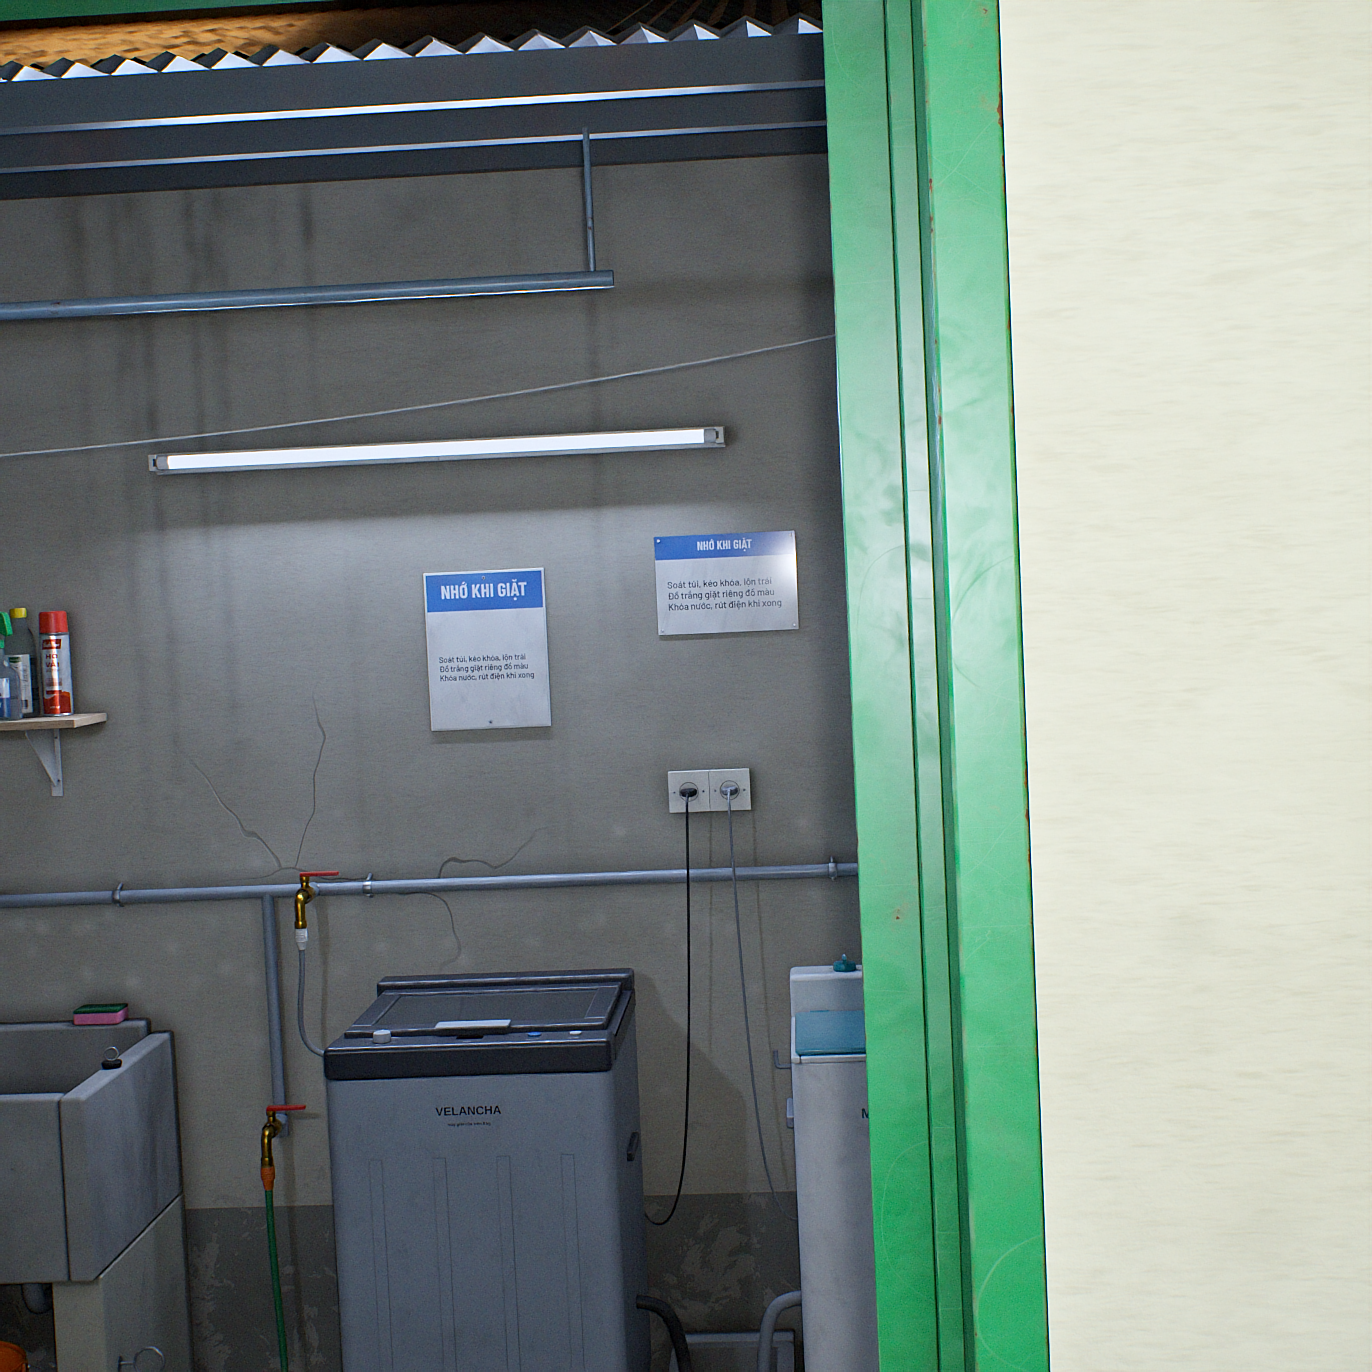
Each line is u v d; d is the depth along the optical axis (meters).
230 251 4.350
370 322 4.342
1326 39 0.906
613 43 2.994
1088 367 0.920
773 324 4.297
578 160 4.197
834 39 1.048
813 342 4.294
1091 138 0.914
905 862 1.067
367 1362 3.805
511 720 4.368
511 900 4.392
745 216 4.288
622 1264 3.797
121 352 4.374
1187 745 0.926
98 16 7.041
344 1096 3.780
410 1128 3.777
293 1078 4.439
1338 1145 0.932
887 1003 1.073
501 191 4.312
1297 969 0.929
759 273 4.293
